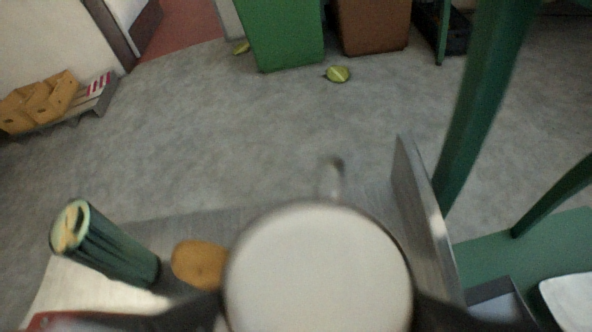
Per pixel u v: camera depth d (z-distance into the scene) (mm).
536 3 147
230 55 2048
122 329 72
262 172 1428
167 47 2349
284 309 110
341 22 1578
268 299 112
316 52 1739
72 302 359
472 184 1201
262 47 1669
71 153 1830
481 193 1168
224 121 1668
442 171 334
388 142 1403
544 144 1226
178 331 77
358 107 1557
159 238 403
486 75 198
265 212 400
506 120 1351
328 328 106
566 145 1196
